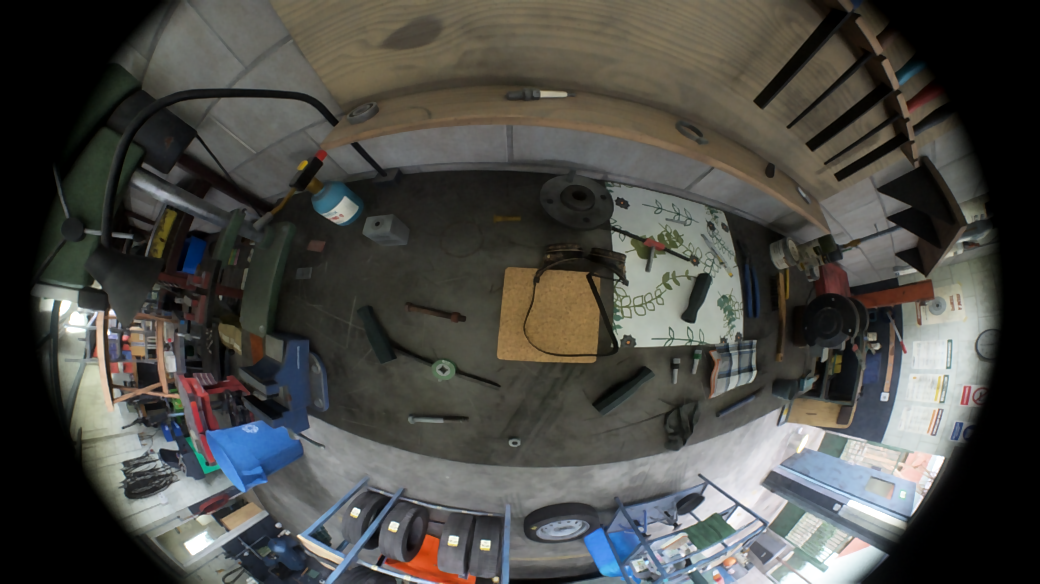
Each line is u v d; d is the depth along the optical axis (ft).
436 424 1.051
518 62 0.507
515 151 1.208
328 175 1.294
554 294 1.211
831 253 0.767
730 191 1.127
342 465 3.080
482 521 2.304
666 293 1.222
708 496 2.604
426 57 0.443
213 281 0.581
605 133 0.610
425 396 1.091
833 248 0.679
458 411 1.075
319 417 1.008
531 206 1.344
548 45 0.406
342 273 1.248
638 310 1.200
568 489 3.147
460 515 2.462
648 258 1.240
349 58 0.329
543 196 1.155
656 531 2.338
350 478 2.976
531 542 2.539
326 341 1.145
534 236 1.298
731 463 2.918
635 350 1.152
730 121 0.516
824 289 1.146
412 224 1.319
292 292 1.215
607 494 3.050
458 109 0.588
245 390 2.852
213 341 2.735
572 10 0.216
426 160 1.291
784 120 0.300
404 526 1.687
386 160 1.240
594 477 3.220
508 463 0.994
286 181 1.210
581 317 1.183
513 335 1.162
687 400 1.065
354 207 1.244
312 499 2.401
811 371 0.952
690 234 1.316
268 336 0.854
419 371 1.124
